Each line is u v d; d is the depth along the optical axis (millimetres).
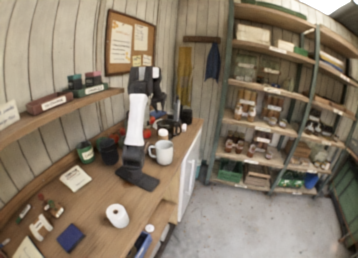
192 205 1369
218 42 1305
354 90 827
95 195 430
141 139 521
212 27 1261
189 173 1029
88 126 656
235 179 1573
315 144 1354
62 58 402
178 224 1149
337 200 961
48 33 278
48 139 422
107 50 625
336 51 776
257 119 1332
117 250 264
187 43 1422
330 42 686
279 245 819
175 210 998
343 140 1133
